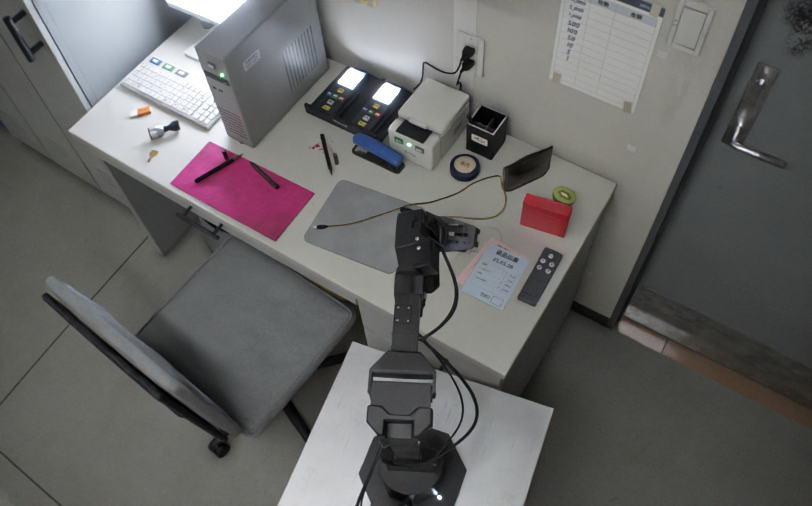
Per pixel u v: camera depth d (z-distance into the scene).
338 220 1.716
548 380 2.236
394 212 1.722
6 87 2.316
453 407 1.488
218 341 1.842
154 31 2.097
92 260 2.542
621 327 2.322
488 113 1.778
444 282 1.621
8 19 1.662
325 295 1.916
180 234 2.562
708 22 1.249
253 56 1.661
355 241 1.682
